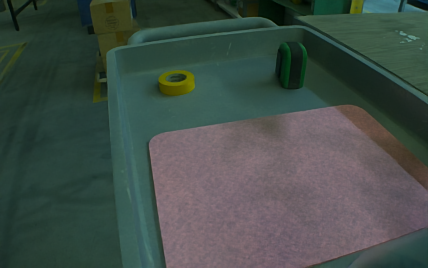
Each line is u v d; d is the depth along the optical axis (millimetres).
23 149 1680
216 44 610
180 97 514
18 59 2851
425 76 540
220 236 293
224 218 310
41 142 1730
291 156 384
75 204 1350
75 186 1441
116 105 390
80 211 1318
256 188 342
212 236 293
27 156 1628
